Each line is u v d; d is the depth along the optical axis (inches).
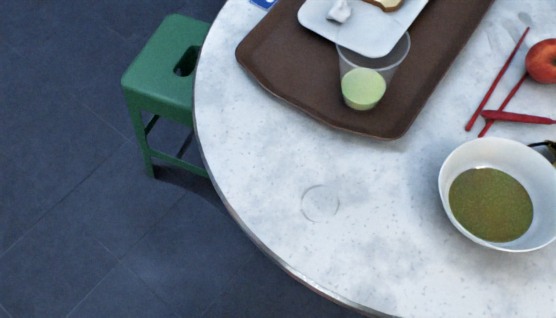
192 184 57.46
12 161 60.08
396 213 23.68
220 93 27.77
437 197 24.02
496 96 26.88
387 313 21.38
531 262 22.26
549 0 30.28
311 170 25.04
